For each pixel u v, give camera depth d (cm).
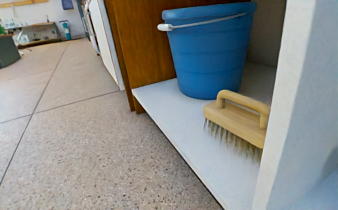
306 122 14.5
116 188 40.8
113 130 62.3
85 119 71.4
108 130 62.7
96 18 73.1
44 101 93.8
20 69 184.8
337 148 21.9
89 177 44.5
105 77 120.5
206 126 40.2
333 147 20.8
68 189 41.7
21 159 53.0
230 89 50.6
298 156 16.5
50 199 39.5
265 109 25.5
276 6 64.2
